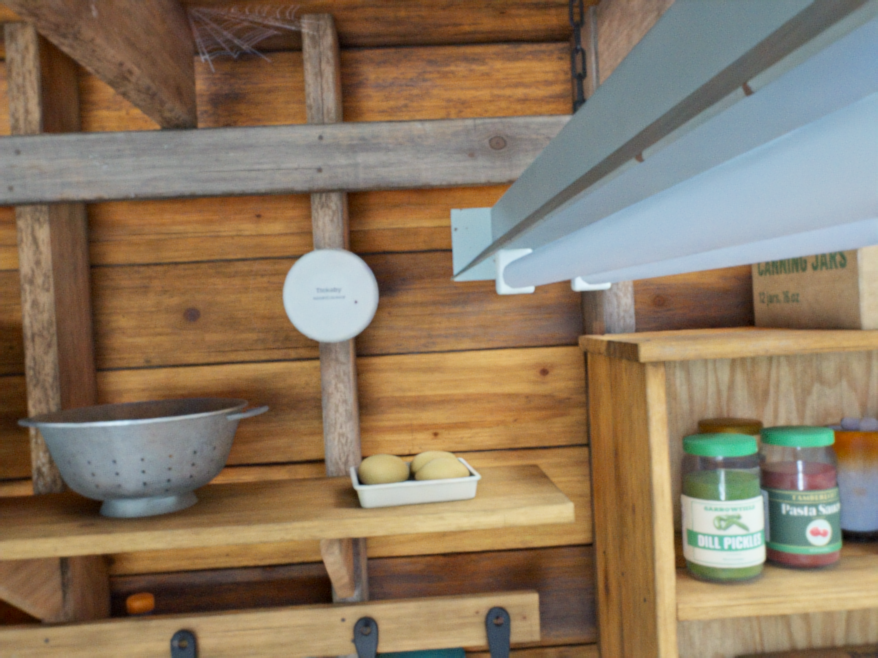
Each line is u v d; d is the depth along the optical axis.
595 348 1.089
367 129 1.125
